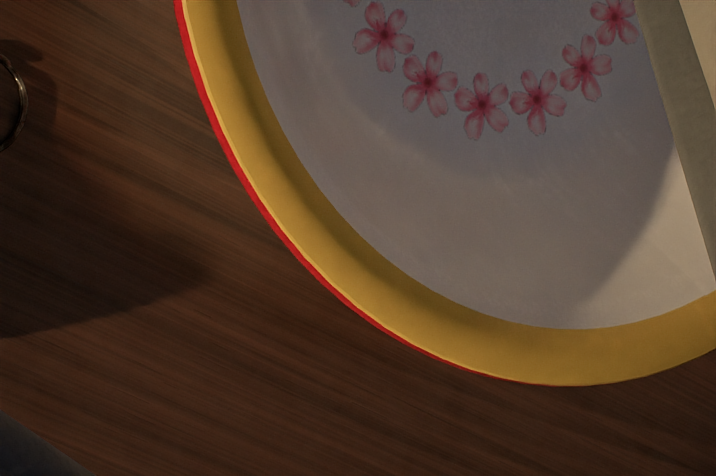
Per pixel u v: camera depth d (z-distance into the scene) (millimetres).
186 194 462
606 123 515
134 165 455
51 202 445
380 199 455
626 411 530
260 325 473
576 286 476
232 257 469
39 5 442
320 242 426
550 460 518
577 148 511
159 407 461
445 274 452
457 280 454
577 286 476
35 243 444
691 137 53
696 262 490
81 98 448
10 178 440
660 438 536
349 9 476
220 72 412
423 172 483
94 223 451
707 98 54
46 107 444
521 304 462
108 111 452
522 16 501
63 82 446
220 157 466
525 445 513
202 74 412
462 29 492
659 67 56
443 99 490
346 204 436
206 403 467
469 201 485
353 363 486
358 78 478
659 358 474
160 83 458
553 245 486
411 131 486
